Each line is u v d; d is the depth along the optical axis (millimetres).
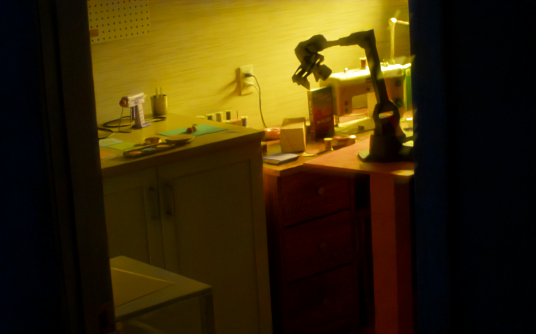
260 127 5182
